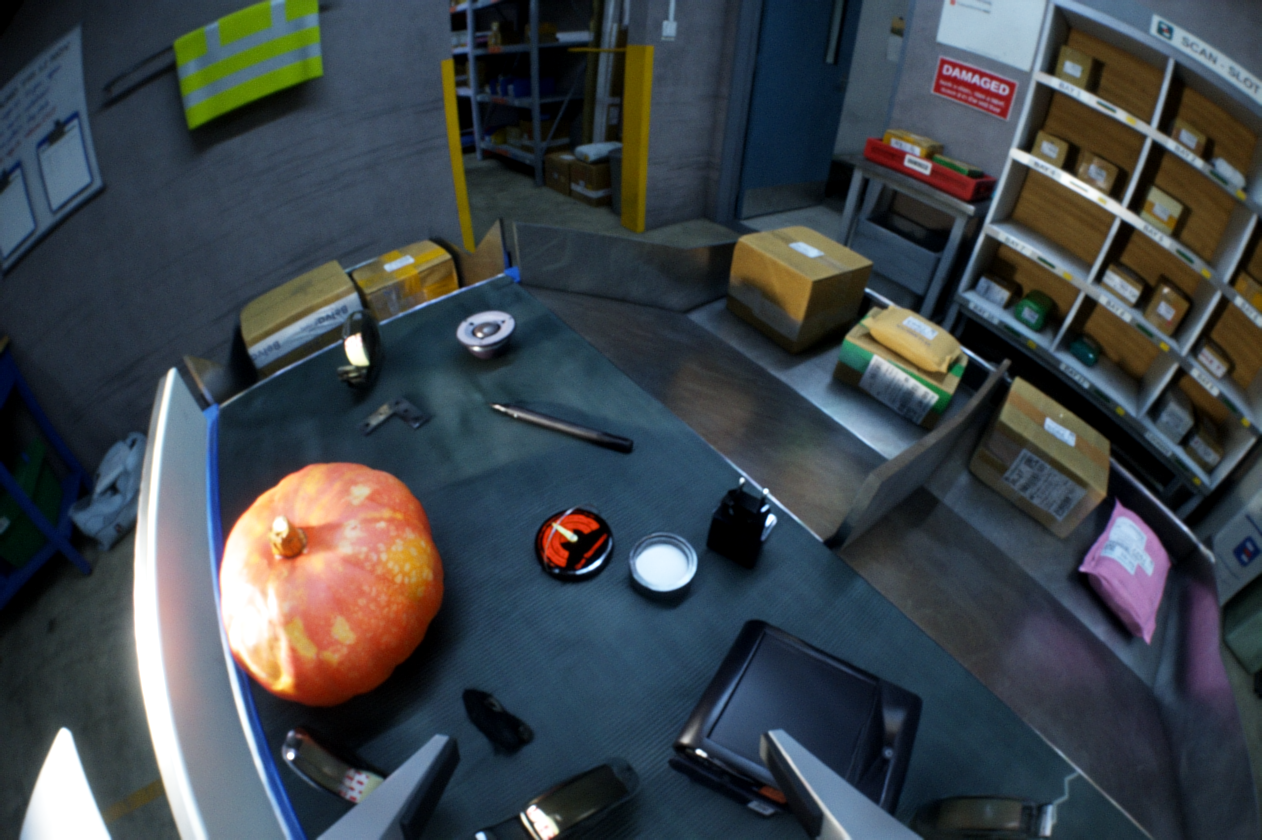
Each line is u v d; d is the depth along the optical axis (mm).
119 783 448
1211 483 1001
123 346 992
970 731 278
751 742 238
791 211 3188
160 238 941
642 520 393
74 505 821
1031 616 456
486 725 258
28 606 576
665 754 269
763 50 2098
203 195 1002
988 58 1232
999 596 463
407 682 279
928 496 647
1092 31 799
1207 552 486
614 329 650
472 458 422
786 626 337
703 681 306
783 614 344
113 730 548
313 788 210
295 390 467
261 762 212
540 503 395
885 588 374
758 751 234
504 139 3554
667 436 459
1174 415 1104
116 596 837
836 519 446
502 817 229
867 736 247
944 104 1495
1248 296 730
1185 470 1074
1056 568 583
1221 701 264
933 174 1410
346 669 219
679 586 334
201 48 612
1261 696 771
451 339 544
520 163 3749
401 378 490
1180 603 495
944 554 493
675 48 1958
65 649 600
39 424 680
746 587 358
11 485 439
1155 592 501
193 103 719
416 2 1105
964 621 382
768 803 231
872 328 759
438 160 1644
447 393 478
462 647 304
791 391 783
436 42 1281
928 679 308
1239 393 914
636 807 244
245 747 201
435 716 267
